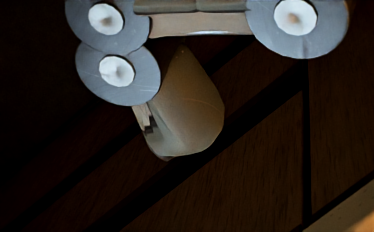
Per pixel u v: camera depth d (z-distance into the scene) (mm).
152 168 638
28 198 934
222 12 135
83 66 173
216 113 180
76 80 1194
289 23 132
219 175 506
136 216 601
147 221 537
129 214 601
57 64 1190
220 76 727
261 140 502
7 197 1055
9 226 871
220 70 747
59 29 1175
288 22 132
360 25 546
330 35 132
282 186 419
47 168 1009
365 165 368
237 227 418
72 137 1065
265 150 482
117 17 141
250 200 435
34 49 1187
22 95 1208
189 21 140
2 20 1179
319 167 404
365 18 551
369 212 263
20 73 1199
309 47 134
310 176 420
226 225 431
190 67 176
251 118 573
